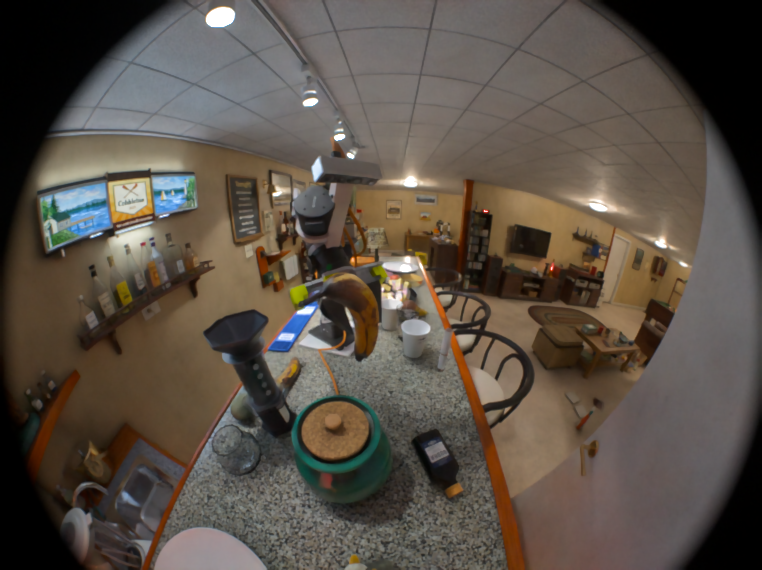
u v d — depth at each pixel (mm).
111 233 382
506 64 328
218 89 376
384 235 1118
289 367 558
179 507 193
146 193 502
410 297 1035
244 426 408
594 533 195
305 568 176
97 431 296
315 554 201
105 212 306
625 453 259
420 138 1416
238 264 1539
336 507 282
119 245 463
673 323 205
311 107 800
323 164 186
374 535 241
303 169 2438
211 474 283
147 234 627
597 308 3696
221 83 347
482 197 3265
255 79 413
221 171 1071
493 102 644
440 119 992
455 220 6485
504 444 1319
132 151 336
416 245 7035
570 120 517
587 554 163
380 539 234
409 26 235
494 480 311
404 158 2158
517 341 2533
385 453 287
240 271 1579
